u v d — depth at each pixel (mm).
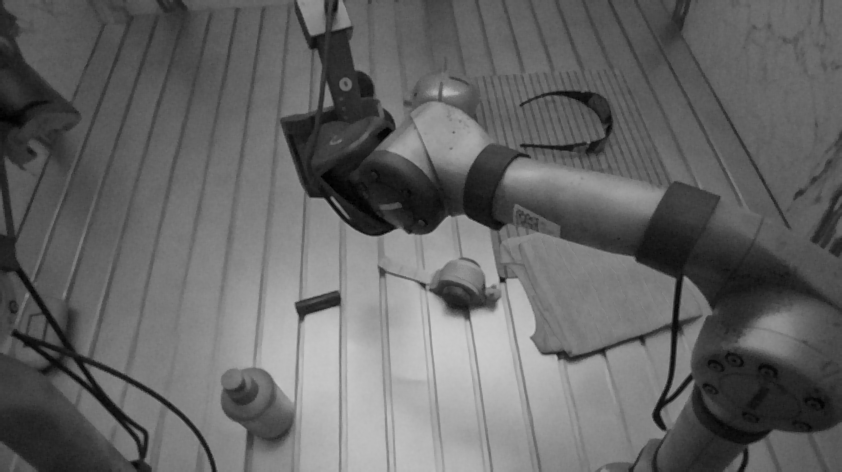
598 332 713
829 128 730
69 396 693
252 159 917
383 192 322
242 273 792
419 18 1130
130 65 1062
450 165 305
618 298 740
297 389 707
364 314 753
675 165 895
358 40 1092
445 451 650
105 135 955
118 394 694
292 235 828
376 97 998
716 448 331
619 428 662
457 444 654
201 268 798
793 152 803
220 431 667
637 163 895
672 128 945
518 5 1151
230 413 570
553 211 268
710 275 257
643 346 730
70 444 359
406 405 682
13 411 320
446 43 1082
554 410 675
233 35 1128
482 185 291
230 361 717
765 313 233
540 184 273
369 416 675
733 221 232
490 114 963
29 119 490
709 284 266
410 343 728
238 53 1076
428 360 727
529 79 1014
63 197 881
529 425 677
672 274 244
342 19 456
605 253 777
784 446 645
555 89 998
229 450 654
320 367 711
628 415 670
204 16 1148
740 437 289
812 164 767
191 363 716
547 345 709
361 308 758
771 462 635
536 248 782
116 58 1085
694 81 1010
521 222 288
